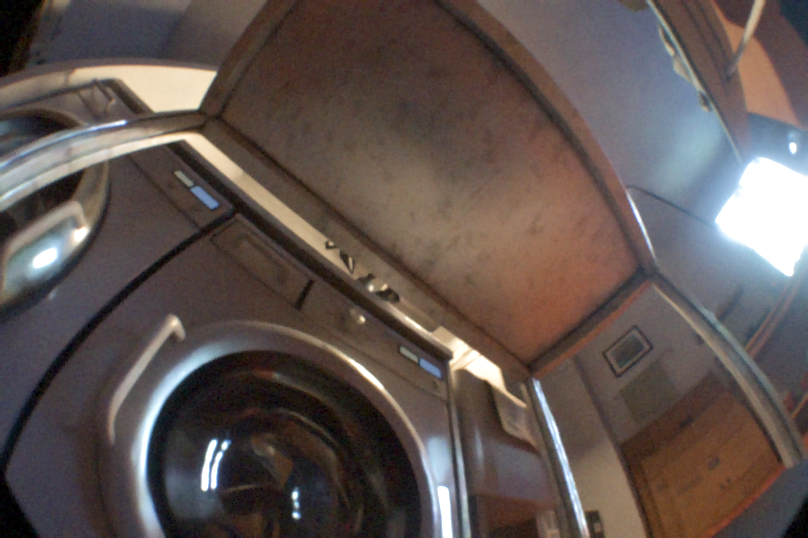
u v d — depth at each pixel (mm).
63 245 144
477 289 589
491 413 663
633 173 1822
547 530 680
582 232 523
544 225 518
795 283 479
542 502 539
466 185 485
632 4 336
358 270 2282
